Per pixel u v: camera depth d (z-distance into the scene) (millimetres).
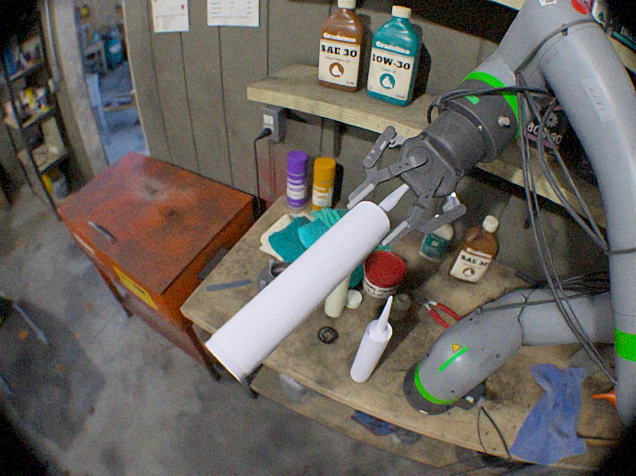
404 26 584
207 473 1169
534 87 308
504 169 590
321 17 774
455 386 541
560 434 550
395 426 1151
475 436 610
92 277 1892
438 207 1004
